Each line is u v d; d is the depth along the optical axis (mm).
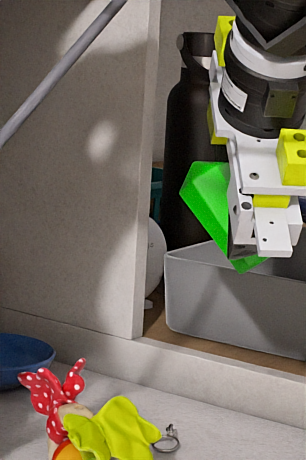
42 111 1046
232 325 1009
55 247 1055
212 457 847
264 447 872
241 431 904
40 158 1053
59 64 577
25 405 936
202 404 963
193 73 1141
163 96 1675
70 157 1033
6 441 855
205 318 1024
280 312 980
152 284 1130
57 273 1057
